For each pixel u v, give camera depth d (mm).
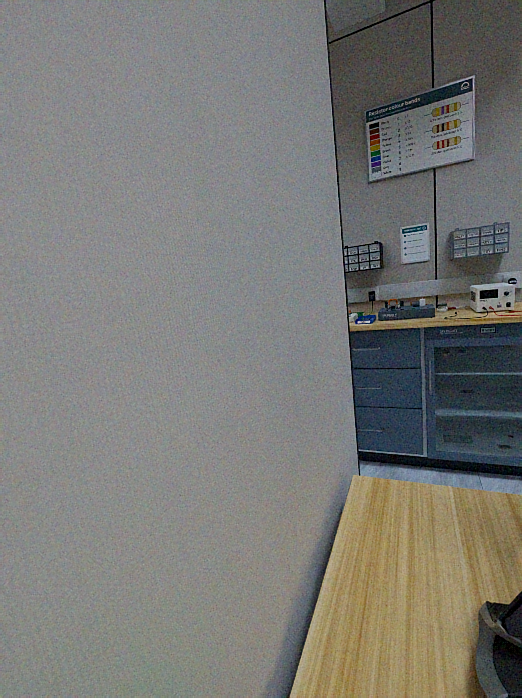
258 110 267
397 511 424
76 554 116
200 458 183
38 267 107
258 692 239
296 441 328
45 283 109
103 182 131
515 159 1884
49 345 110
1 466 96
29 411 104
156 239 157
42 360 108
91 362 124
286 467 301
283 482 293
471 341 1709
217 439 199
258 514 247
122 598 133
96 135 129
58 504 111
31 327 105
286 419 304
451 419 2330
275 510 276
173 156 170
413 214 2142
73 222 119
